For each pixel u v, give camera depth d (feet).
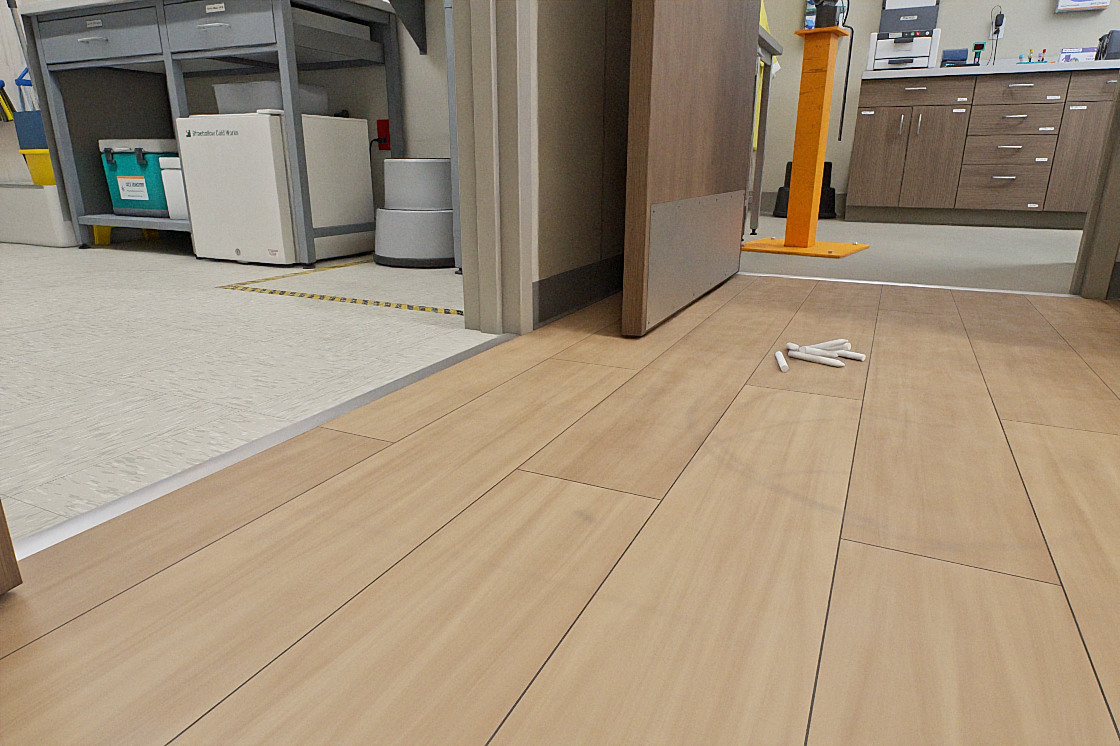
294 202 7.431
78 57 8.291
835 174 15.659
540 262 4.910
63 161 8.950
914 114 13.028
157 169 8.742
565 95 4.919
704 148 5.420
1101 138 11.938
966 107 12.651
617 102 5.806
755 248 9.303
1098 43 13.111
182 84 7.807
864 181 13.692
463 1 4.262
